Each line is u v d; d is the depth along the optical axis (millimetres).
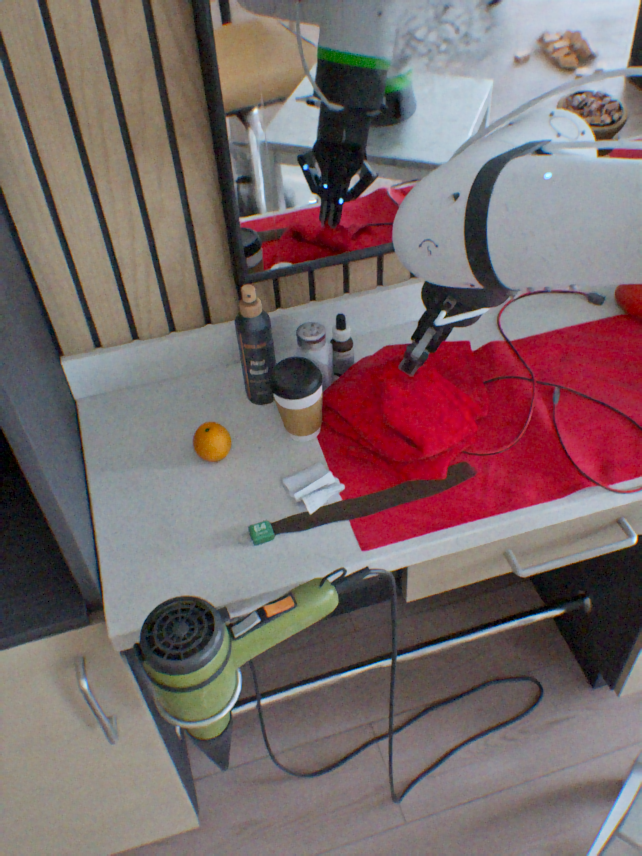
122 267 1034
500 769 1565
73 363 1101
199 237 1037
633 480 1010
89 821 1283
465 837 1485
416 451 1004
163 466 1056
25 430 730
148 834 1387
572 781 1544
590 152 755
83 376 1121
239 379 1162
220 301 1114
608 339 1186
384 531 970
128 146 937
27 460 754
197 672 807
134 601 921
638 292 1180
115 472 1052
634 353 1164
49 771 1132
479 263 655
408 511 989
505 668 1703
